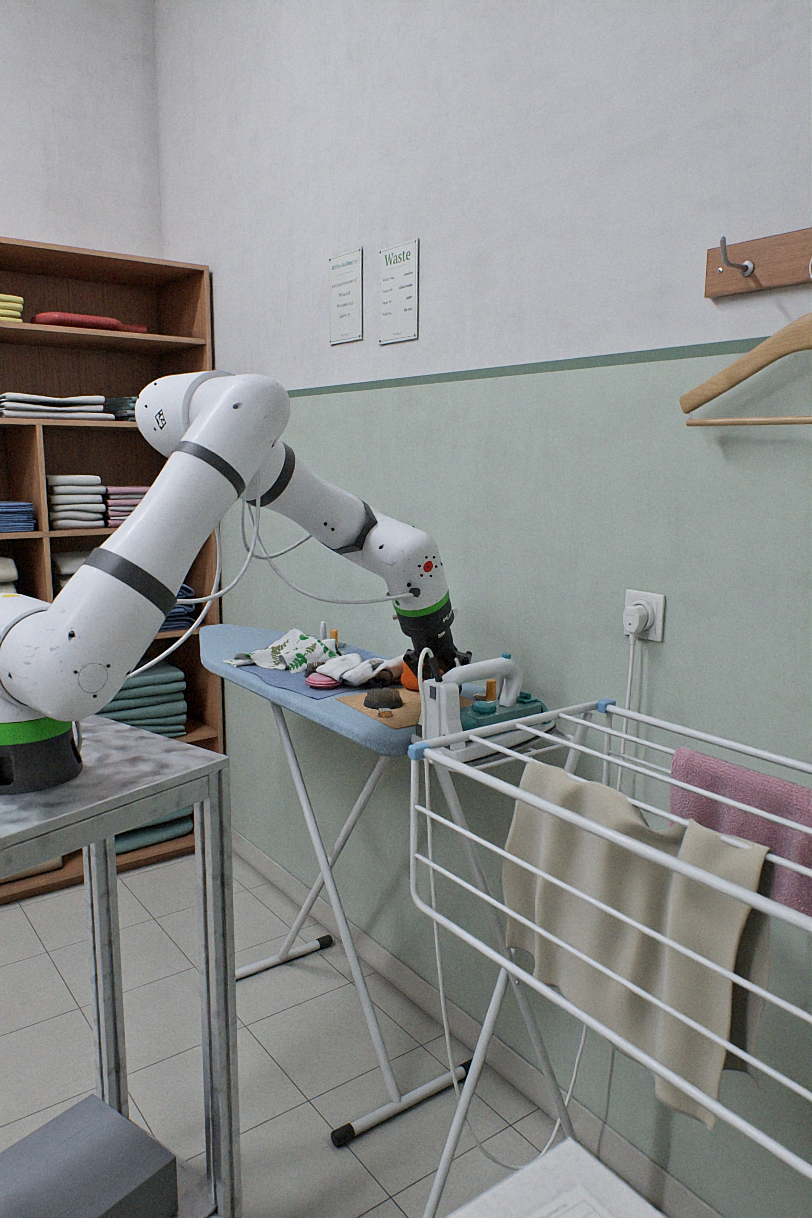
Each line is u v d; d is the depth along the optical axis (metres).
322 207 2.180
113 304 2.926
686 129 1.339
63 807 1.106
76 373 2.888
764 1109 1.393
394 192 1.939
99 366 2.928
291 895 2.666
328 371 2.230
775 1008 1.359
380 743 1.452
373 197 2.004
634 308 1.449
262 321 2.487
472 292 1.764
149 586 1.053
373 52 1.952
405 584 1.487
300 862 2.615
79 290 2.857
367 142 2.002
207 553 2.875
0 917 2.558
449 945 2.042
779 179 1.229
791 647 1.281
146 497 1.104
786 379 1.248
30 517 2.523
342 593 2.276
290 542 2.476
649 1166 1.591
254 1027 2.075
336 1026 2.081
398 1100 1.805
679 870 0.785
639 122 1.406
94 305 2.891
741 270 1.265
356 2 1.985
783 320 1.244
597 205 1.490
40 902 2.645
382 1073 1.829
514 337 1.680
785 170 1.221
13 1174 1.341
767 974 0.830
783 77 1.210
